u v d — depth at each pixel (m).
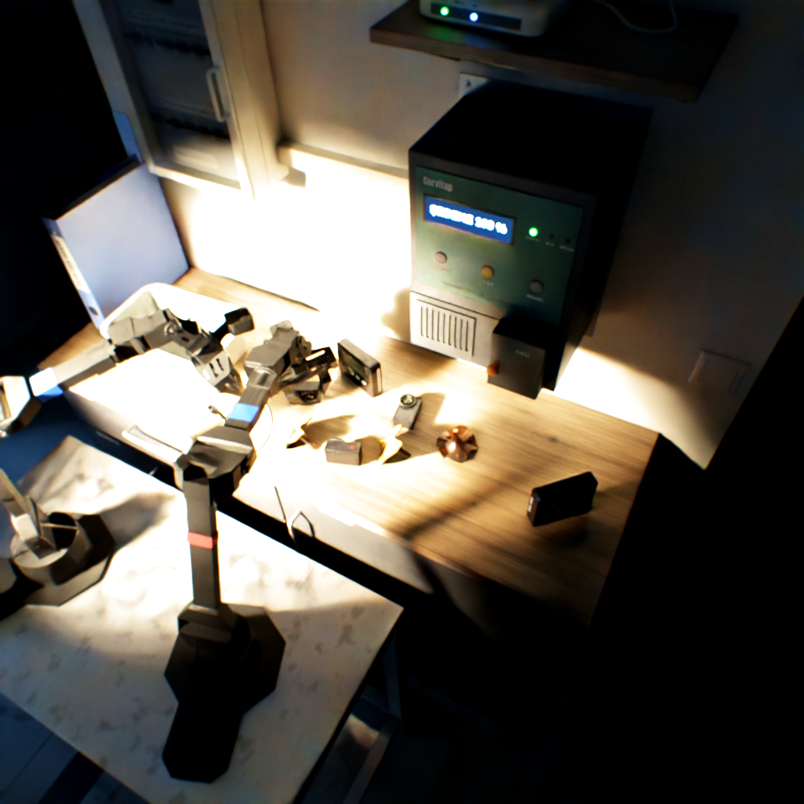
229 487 0.970
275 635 1.207
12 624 1.245
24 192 2.679
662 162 0.964
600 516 1.209
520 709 1.550
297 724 1.114
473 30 0.790
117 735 1.111
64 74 2.656
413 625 1.512
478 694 1.624
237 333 1.147
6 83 2.466
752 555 2.121
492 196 0.907
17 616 1.256
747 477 2.318
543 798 1.691
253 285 1.677
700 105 0.887
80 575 1.298
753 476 2.320
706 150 0.923
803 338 1.044
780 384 1.122
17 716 1.862
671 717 1.809
